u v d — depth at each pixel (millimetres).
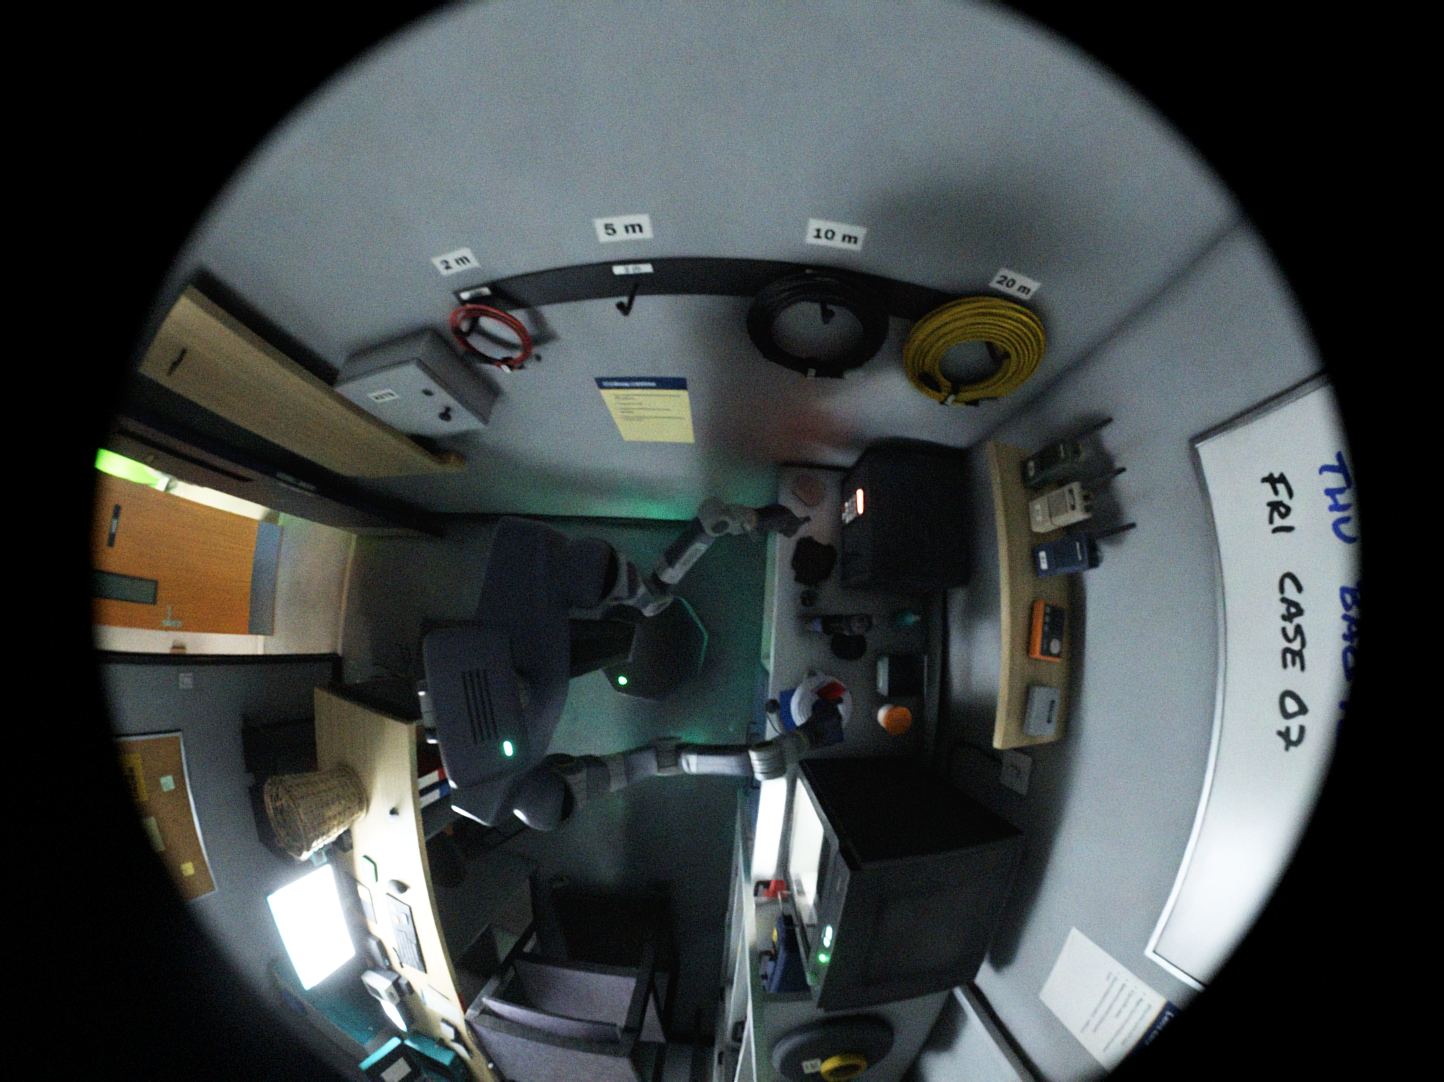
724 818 1642
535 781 491
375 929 687
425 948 693
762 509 836
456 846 1074
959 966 383
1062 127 113
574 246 374
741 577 1836
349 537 1903
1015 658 481
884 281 404
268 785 518
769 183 287
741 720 1726
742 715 1730
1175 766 235
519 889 1446
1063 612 467
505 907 1419
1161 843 210
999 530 530
